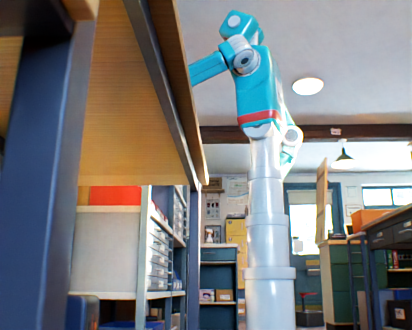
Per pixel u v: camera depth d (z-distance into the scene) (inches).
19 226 9.53
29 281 9.12
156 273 77.76
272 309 43.85
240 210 264.83
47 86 10.66
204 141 195.12
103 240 66.67
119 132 43.39
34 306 8.95
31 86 10.68
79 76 11.48
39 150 10.10
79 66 11.48
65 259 10.32
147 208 66.54
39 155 10.06
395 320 102.03
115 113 38.67
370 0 107.75
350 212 259.89
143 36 24.17
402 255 181.84
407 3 108.41
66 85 10.67
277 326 43.33
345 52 132.49
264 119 50.24
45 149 10.10
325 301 173.70
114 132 43.39
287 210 263.53
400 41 125.76
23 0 9.51
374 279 110.36
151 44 24.97
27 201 9.71
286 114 58.89
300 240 257.92
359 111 176.93
